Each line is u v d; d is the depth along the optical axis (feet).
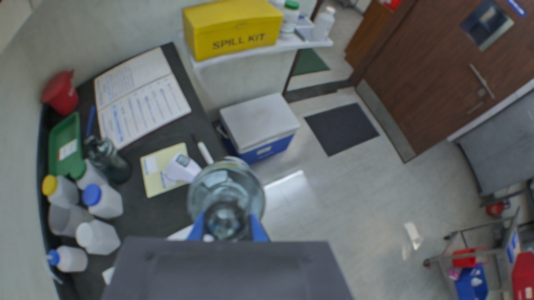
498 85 2.514
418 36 3.617
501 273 6.614
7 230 0.602
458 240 5.372
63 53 1.145
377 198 5.747
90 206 1.201
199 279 0.259
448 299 5.641
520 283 2.726
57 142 1.455
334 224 5.243
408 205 5.994
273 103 4.396
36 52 0.751
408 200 6.041
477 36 3.346
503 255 3.006
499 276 6.859
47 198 1.230
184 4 1.756
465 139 7.025
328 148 5.725
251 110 4.227
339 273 0.394
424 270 5.617
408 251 5.612
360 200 5.589
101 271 1.390
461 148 7.844
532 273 2.383
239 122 4.095
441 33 3.031
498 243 7.290
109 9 1.144
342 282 0.377
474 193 7.335
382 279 5.206
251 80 4.101
